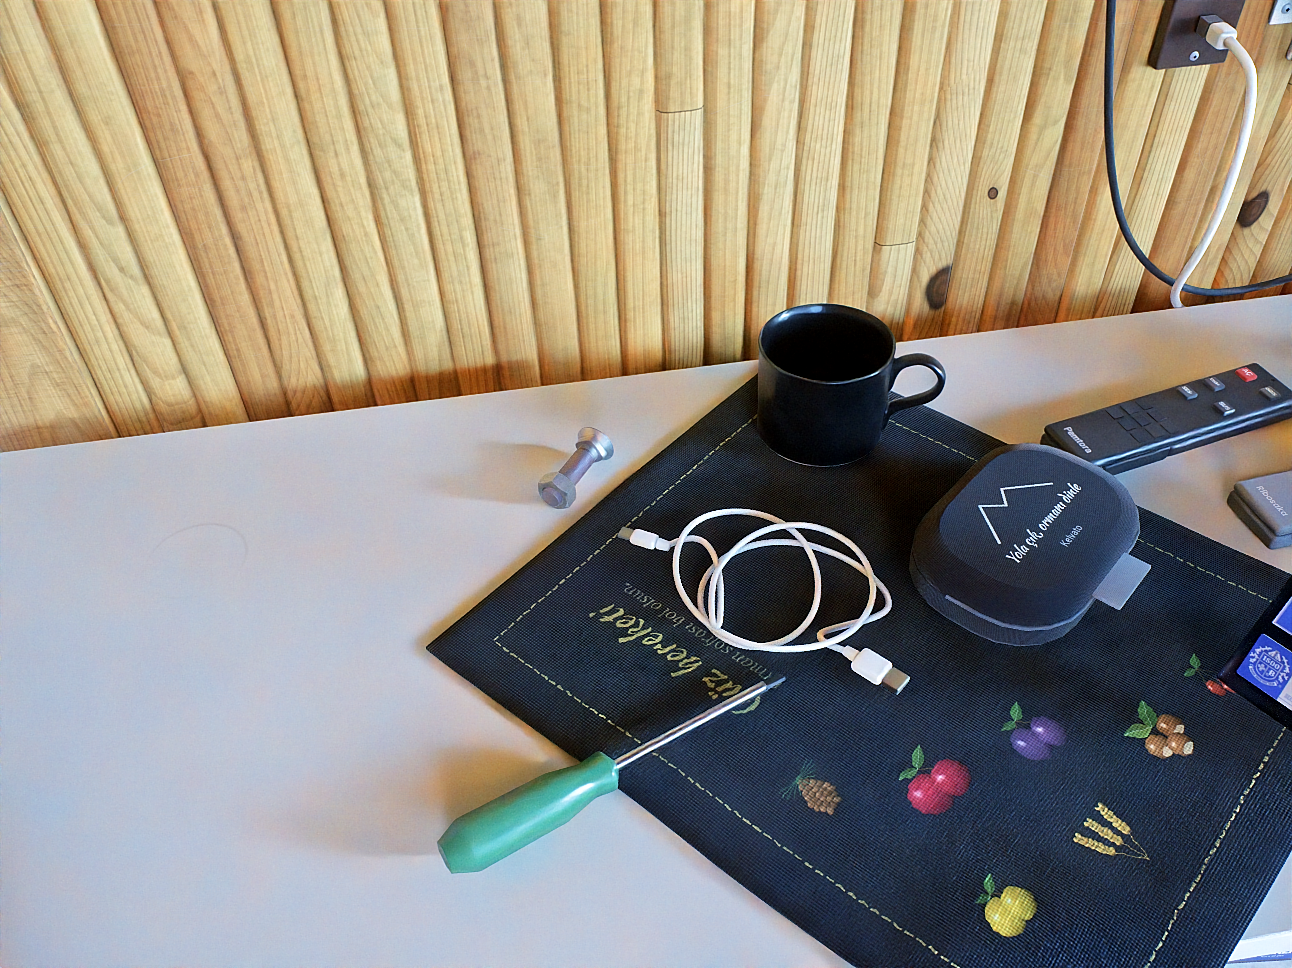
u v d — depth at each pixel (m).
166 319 0.784
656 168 0.764
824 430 0.707
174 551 0.703
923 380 0.795
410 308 0.806
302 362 0.824
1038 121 0.777
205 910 0.534
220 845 0.558
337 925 0.526
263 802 0.574
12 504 0.738
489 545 0.696
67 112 0.676
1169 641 0.623
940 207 0.814
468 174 0.747
